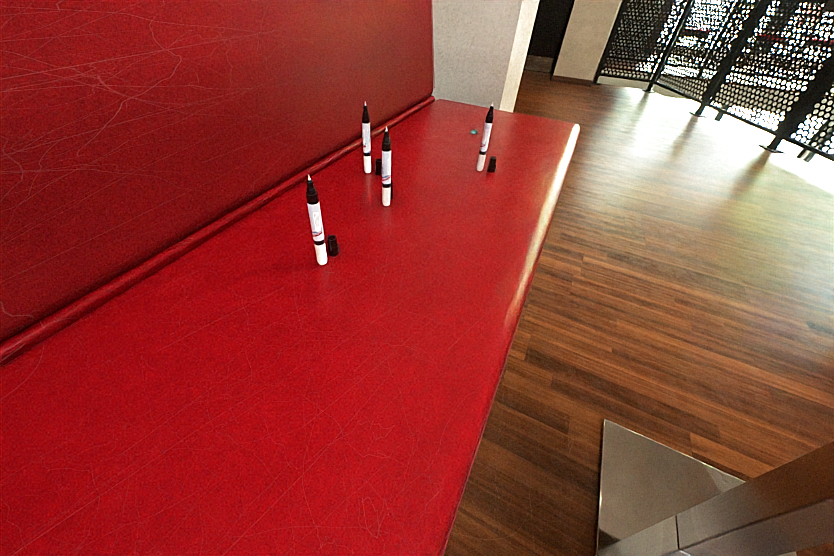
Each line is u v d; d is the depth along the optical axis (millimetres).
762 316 1408
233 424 316
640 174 2404
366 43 775
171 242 496
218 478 282
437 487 283
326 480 283
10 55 320
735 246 1781
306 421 320
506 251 524
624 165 2511
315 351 381
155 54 421
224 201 550
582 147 2749
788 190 2301
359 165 729
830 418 1082
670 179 2361
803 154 6627
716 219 1979
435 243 531
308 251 510
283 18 569
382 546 252
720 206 2098
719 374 1190
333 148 761
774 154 2793
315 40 640
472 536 821
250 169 580
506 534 826
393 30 858
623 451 972
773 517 613
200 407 327
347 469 290
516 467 940
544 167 762
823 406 1113
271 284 456
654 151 2742
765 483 650
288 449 301
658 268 1619
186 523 259
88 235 403
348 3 695
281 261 490
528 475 926
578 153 2651
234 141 541
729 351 1266
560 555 800
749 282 1567
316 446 303
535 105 3598
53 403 323
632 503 876
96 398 328
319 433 312
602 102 3786
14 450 291
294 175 689
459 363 372
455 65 1233
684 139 2982
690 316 1392
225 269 472
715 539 722
